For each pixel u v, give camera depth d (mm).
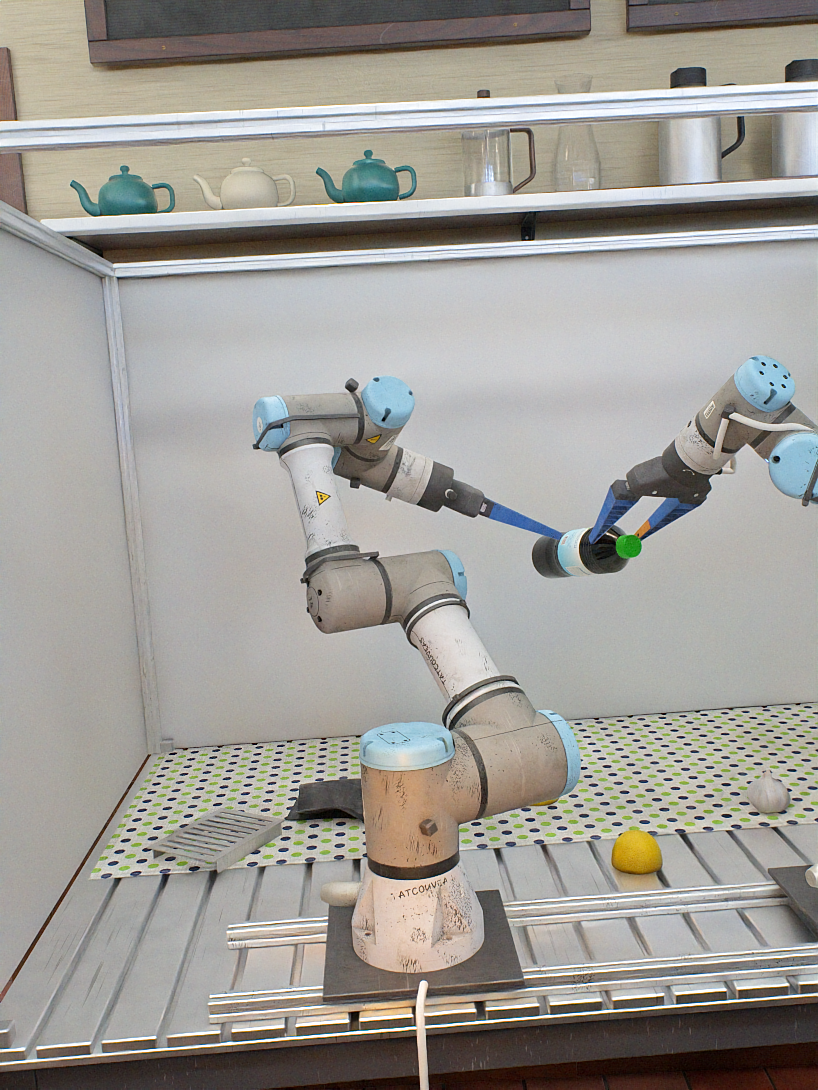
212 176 2412
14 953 1086
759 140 2394
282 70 2380
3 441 1153
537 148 2399
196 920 1180
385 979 975
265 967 1060
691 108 870
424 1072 907
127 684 1641
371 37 2324
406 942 983
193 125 857
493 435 1730
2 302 1181
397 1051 977
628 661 1791
